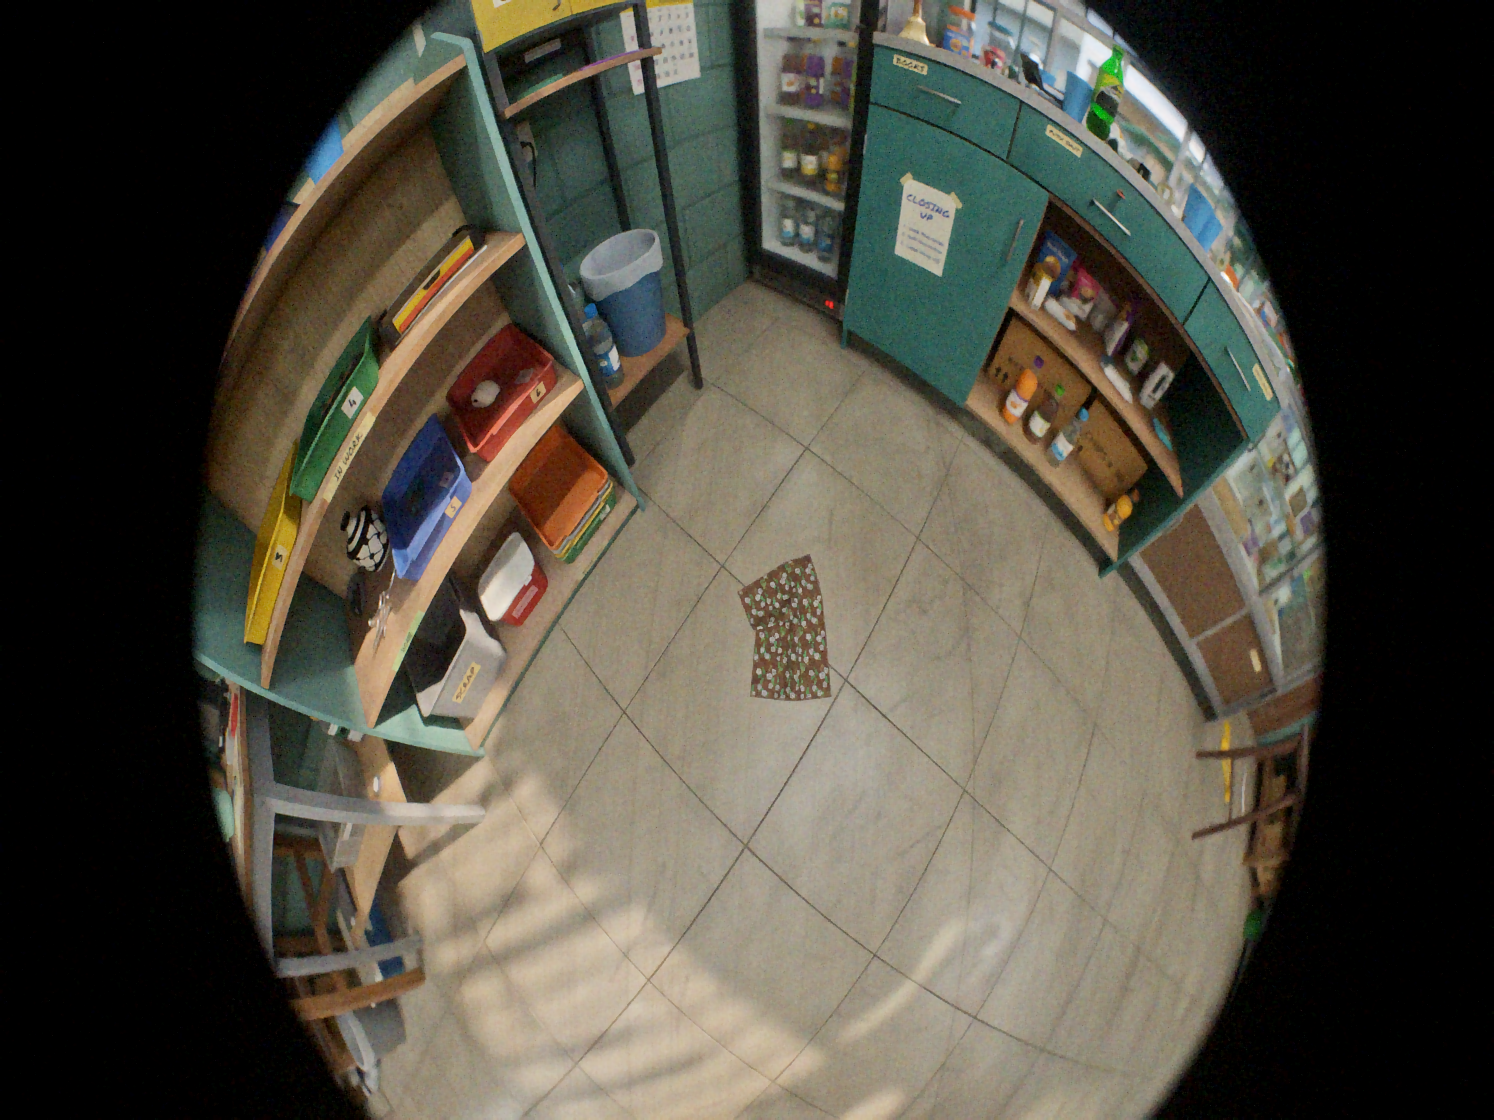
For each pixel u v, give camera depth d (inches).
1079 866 25.41
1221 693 22.21
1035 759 29.91
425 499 21.60
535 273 16.30
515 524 37.42
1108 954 20.40
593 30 11.62
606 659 34.83
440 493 21.58
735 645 34.94
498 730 32.61
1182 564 24.00
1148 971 16.69
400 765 30.64
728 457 41.40
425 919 24.57
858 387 44.51
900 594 35.91
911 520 38.38
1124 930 20.84
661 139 19.59
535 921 26.58
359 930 13.59
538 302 19.12
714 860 29.14
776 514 38.95
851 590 36.19
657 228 34.32
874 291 36.29
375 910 22.27
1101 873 24.46
